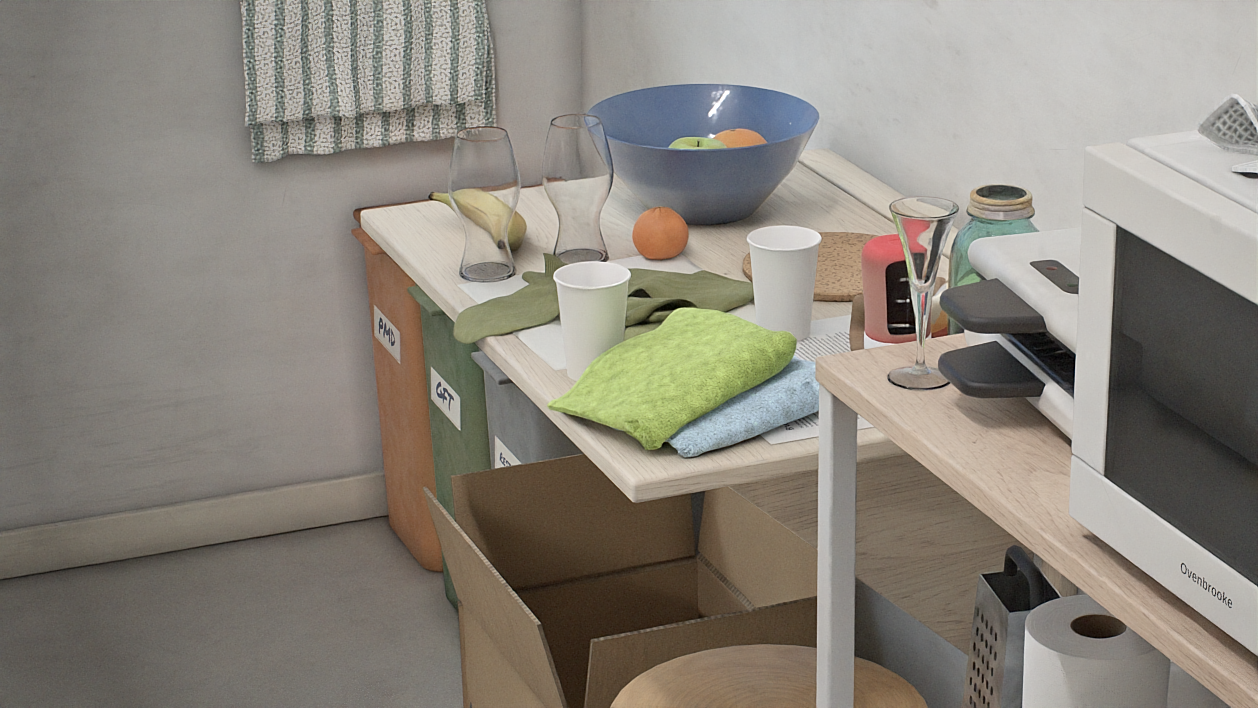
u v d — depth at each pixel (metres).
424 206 3.086
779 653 2.751
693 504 3.453
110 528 3.910
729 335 2.533
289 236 3.911
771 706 2.649
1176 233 1.816
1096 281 1.917
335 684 3.607
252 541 4.007
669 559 3.340
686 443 2.446
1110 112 2.718
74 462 3.871
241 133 3.832
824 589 2.379
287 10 3.723
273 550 3.981
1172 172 1.855
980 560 2.905
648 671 2.711
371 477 4.067
